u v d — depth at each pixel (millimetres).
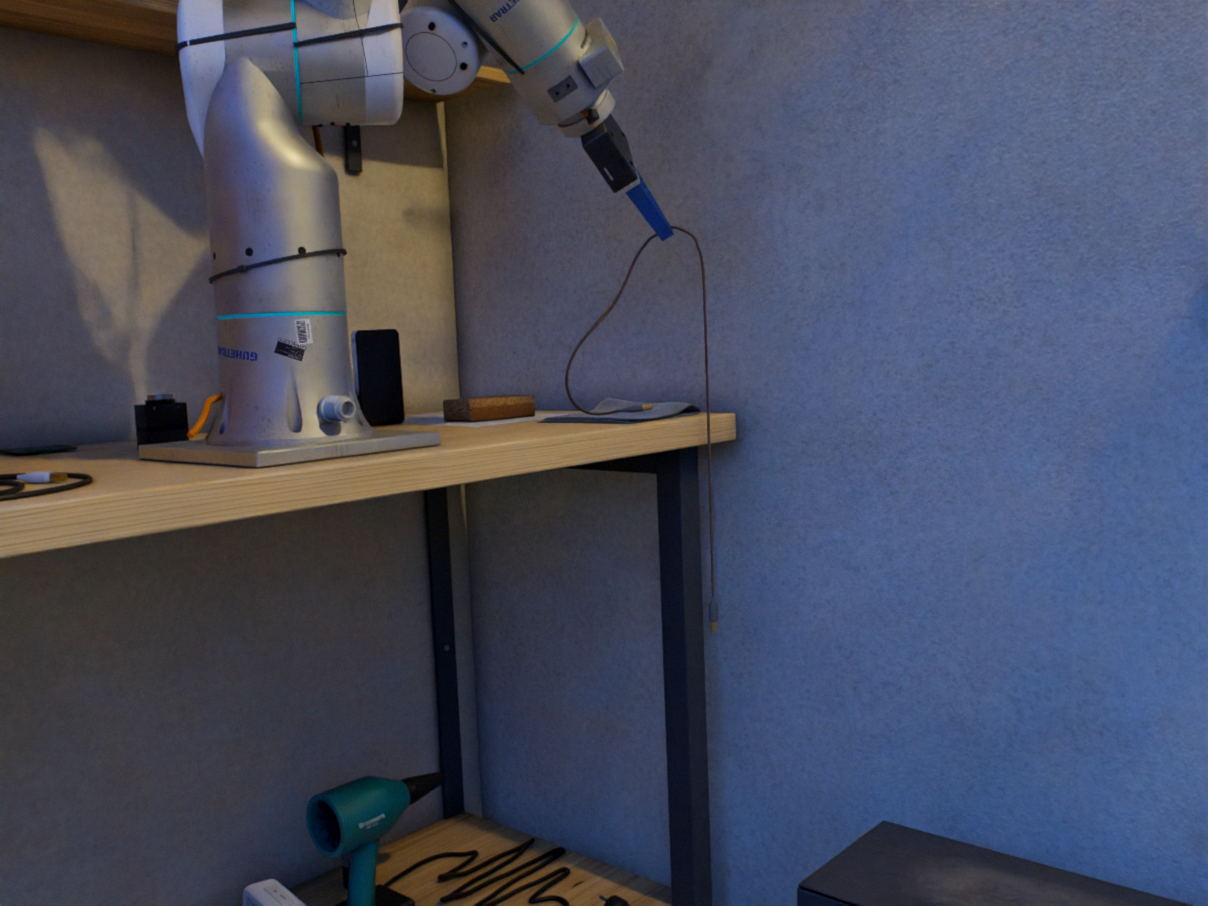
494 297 1715
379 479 993
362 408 1420
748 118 1382
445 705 1773
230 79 999
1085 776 1190
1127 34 1088
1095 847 1191
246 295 1020
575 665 1681
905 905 1091
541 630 1722
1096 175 1121
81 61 1318
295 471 927
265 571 1531
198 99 1009
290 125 1038
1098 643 1167
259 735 1533
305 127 1553
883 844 1223
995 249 1196
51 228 1299
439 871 1607
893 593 1318
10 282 1267
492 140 1682
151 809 1418
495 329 1721
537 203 1634
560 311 1626
